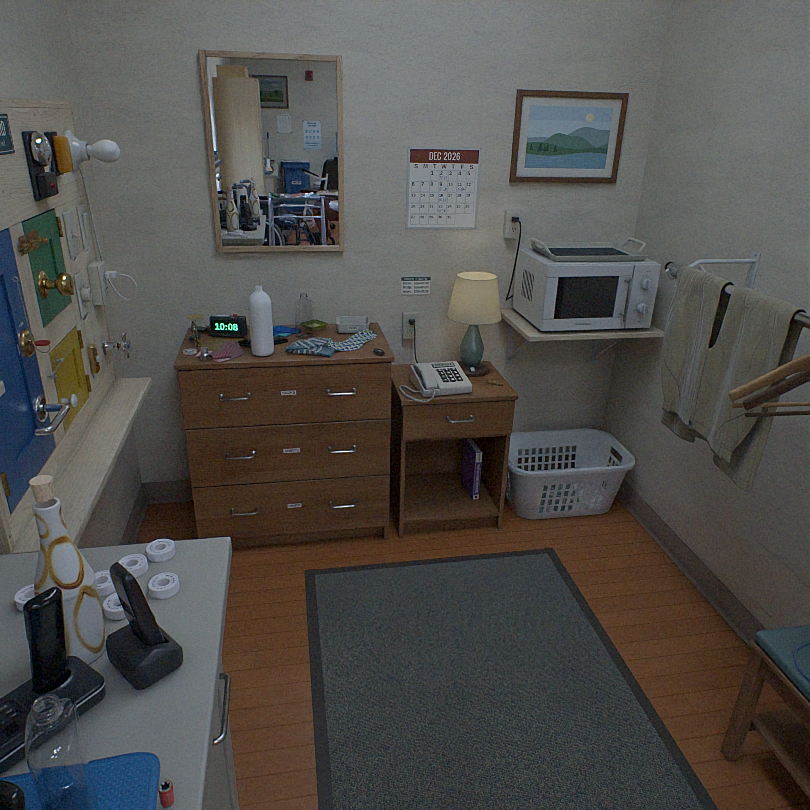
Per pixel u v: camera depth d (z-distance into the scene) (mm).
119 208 2456
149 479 2918
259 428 2422
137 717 854
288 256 2636
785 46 1961
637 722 1935
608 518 2932
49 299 1529
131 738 825
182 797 756
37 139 1432
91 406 1808
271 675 2068
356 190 2581
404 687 2032
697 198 2412
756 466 1779
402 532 2751
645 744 1867
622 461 2958
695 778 1776
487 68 2487
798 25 1909
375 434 2517
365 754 1816
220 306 2668
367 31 2367
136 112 2341
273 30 2314
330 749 1828
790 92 1951
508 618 2324
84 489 1474
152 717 855
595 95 2577
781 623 2096
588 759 1819
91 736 827
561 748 1849
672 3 2504
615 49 2541
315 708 1955
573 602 2410
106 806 743
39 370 1446
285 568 2555
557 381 3085
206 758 805
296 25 2320
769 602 2145
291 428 2445
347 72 2409
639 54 2564
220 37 2295
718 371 1873
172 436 2856
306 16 2315
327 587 2453
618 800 1711
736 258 2220
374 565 2582
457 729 1898
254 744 1841
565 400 3135
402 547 2698
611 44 2531
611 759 1821
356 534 2746
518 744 1857
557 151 2645
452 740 1864
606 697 2016
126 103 2324
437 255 2742
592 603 2413
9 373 1307
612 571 2588
